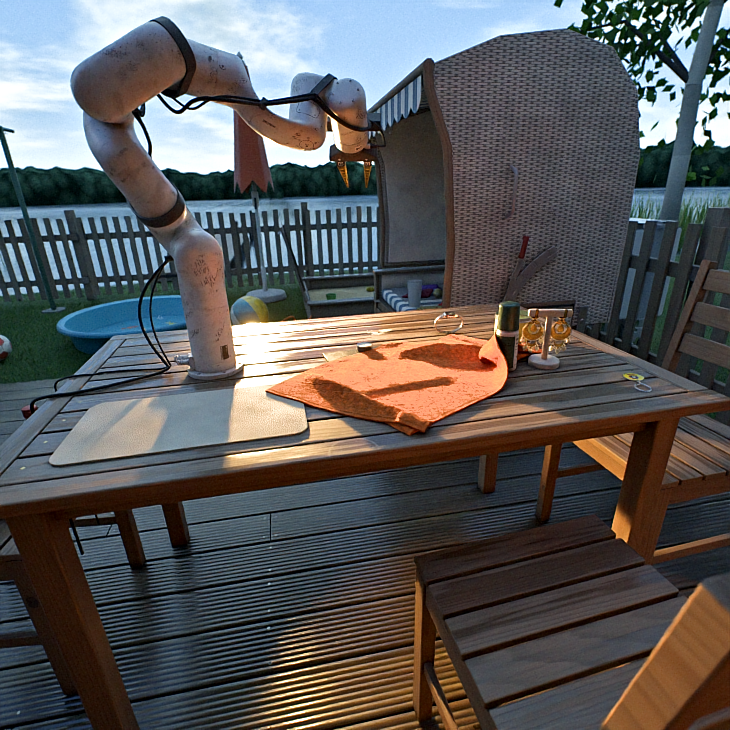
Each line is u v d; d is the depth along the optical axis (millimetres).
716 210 1917
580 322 1920
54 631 742
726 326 1282
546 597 764
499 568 824
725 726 407
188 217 974
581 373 946
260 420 783
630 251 2352
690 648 282
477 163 1604
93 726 839
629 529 971
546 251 1766
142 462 676
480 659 667
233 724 991
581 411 788
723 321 1291
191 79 751
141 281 5132
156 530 1570
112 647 1168
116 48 670
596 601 754
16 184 4224
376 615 1233
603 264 1850
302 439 726
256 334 1271
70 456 691
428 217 2789
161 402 862
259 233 4666
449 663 1104
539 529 915
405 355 1045
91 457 687
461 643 691
